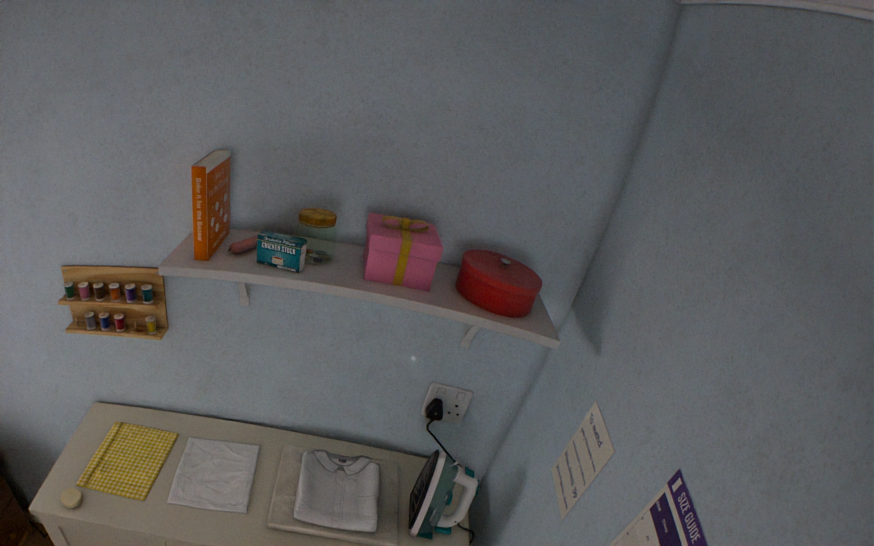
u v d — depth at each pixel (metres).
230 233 0.962
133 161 0.858
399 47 0.581
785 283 0.323
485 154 0.723
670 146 0.492
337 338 1.188
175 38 0.612
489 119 0.660
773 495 0.369
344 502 1.277
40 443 1.765
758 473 0.395
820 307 0.275
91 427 1.441
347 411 1.384
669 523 0.564
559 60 0.512
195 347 1.291
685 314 0.534
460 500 1.201
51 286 1.170
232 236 0.952
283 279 0.843
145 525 1.249
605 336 0.787
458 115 0.671
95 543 1.379
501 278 0.781
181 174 0.879
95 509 1.269
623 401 0.718
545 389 1.070
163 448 1.399
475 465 1.446
